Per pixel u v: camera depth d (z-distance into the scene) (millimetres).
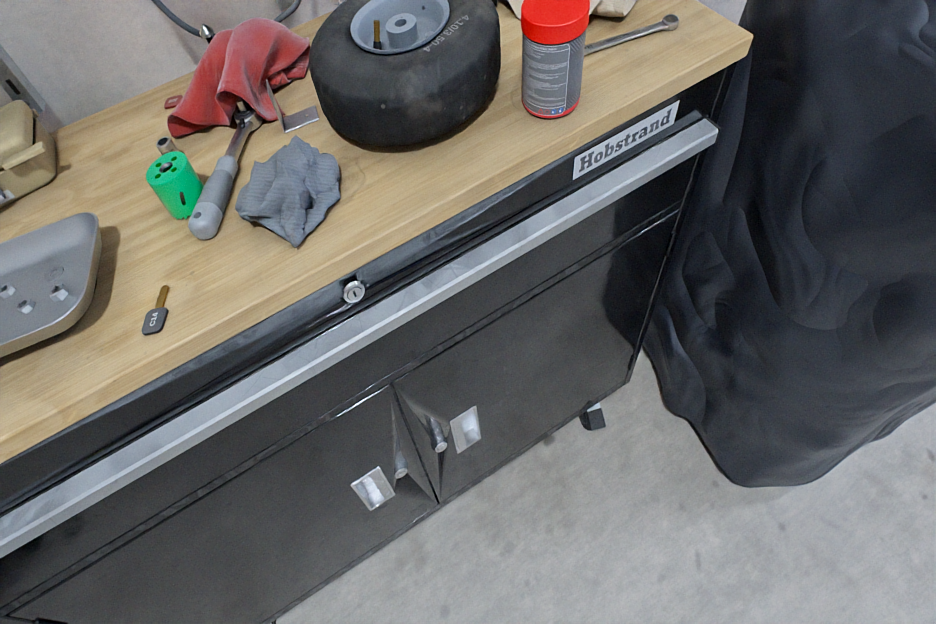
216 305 468
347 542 961
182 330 457
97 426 471
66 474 490
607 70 582
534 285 704
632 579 1130
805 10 655
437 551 1221
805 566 1097
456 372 751
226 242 513
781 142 754
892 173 620
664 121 611
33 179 602
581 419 1325
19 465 455
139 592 697
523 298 713
